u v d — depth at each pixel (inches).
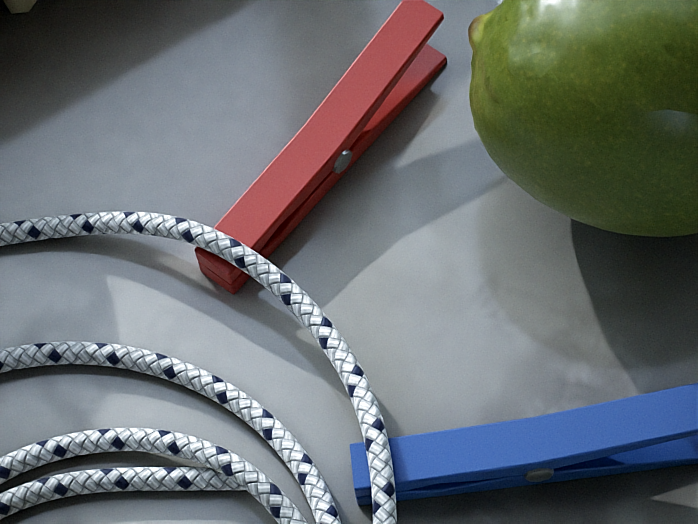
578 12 14.39
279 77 17.18
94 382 15.95
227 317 16.13
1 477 15.46
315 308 15.59
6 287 16.42
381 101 16.43
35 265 16.50
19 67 17.45
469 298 16.04
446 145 16.73
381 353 15.87
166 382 15.90
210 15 17.54
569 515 15.11
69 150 17.00
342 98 16.42
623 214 14.90
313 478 15.18
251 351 15.97
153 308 16.22
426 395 15.67
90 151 16.98
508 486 15.21
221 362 15.95
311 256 16.33
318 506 15.04
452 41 17.21
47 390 15.95
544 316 15.91
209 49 17.37
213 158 16.85
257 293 16.21
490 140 15.16
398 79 16.46
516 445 14.95
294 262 16.32
